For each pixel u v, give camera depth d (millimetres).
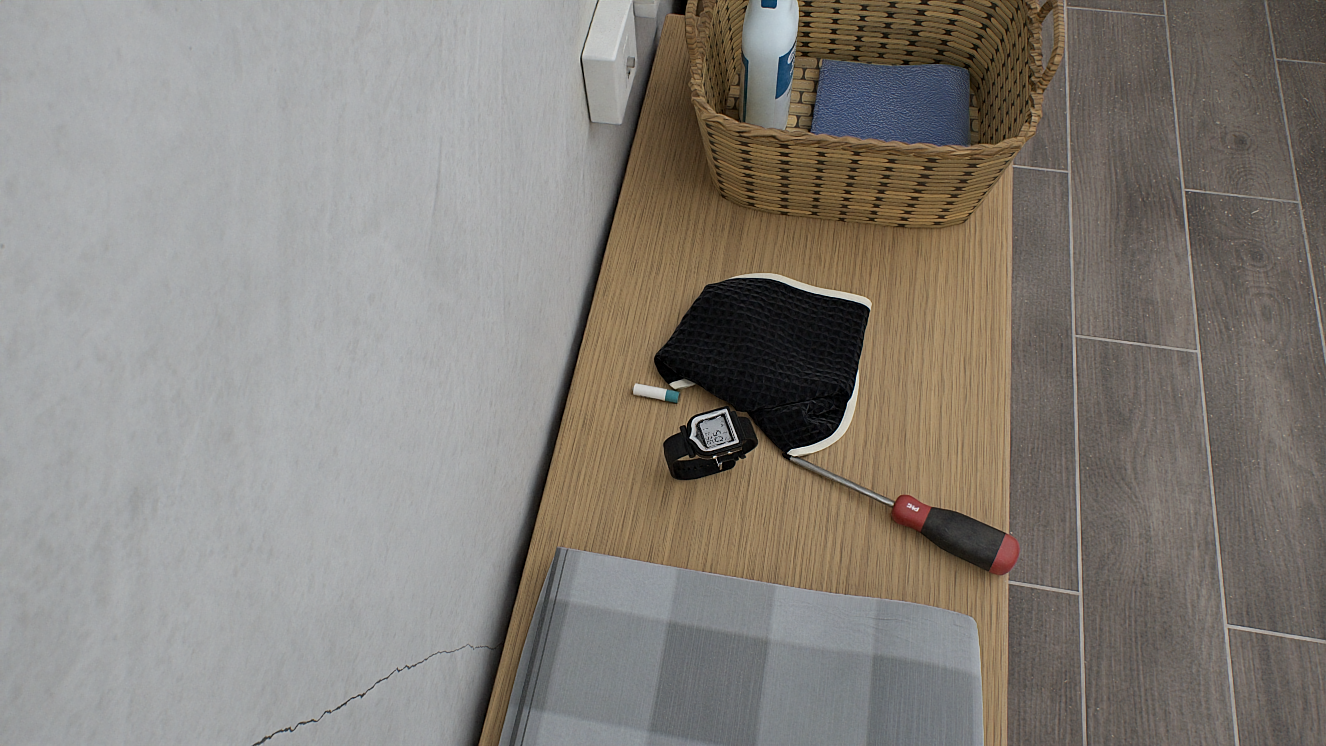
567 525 830
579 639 744
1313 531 1253
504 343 698
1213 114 1603
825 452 852
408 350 519
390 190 471
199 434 344
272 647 418
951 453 846
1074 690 1171
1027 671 1184
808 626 745
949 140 973
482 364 653
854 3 1016
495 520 762
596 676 731
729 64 1042
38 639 279
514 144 653
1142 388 1364
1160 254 1472
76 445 282
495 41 591
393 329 496
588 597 760
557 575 770
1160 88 1636
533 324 773
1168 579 1231
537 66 681
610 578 768
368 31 427
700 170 1015
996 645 765
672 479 846
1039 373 1383
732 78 1060
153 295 306
